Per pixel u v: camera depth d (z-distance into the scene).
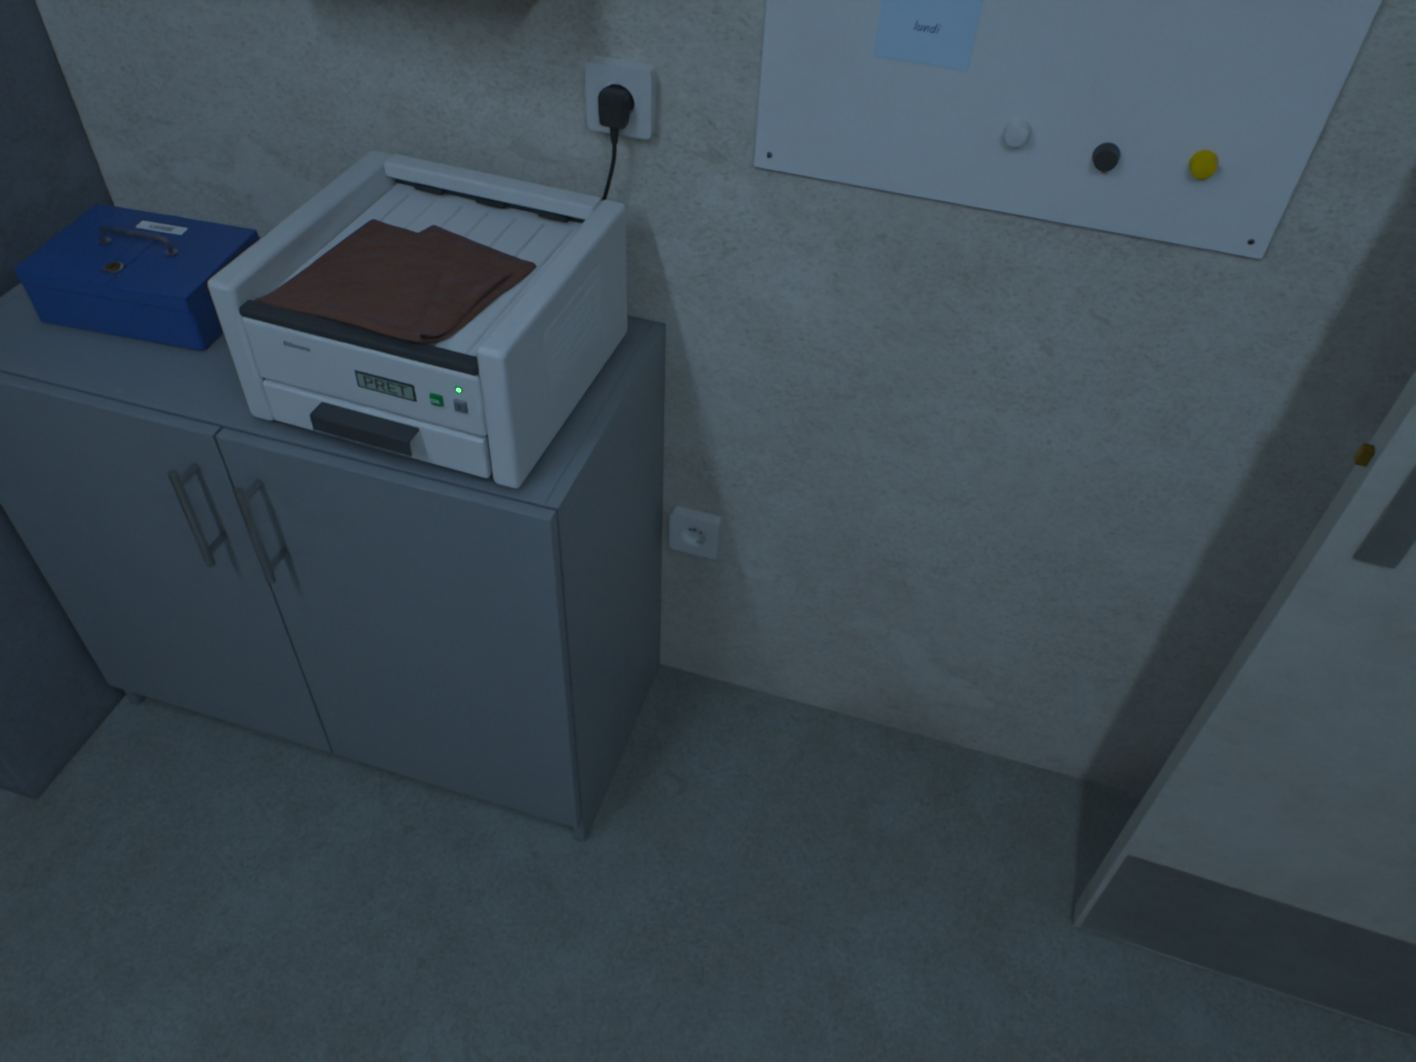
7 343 1.432
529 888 1.762
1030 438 1.479
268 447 1.311
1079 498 1.524
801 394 1.544
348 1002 1.623
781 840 1.841
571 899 1.752
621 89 1.282
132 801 1.843
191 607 1.631
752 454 1.651
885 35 1.166
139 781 1.871
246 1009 1.610
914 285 1.372
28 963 1.645
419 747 1.721
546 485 1.281
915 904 1.770
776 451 1.633
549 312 1.209
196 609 1.630
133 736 1.934
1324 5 1.029
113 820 1.817
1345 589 1.128
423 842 1.812
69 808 1.829
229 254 1.450
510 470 1.240
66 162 1.584
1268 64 1.077
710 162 1.339
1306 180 1.148
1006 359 1.405
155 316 1.408
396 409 1.234
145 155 1.603
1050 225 1.265
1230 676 1.282
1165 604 1.611
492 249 1.333
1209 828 1.463
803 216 1.352
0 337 1.441
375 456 1.305
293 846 1.797
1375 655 1.174
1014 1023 1.642
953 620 1.770
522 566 1.317
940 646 1.822
